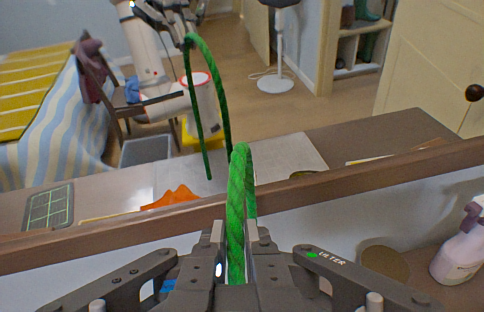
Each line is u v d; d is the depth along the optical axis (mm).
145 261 125
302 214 495
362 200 505
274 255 116
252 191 305
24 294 477
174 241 471
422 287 567
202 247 136
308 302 95
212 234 156
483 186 554
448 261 528
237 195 177
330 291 579
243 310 92
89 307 95
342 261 119
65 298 100
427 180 507
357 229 557
